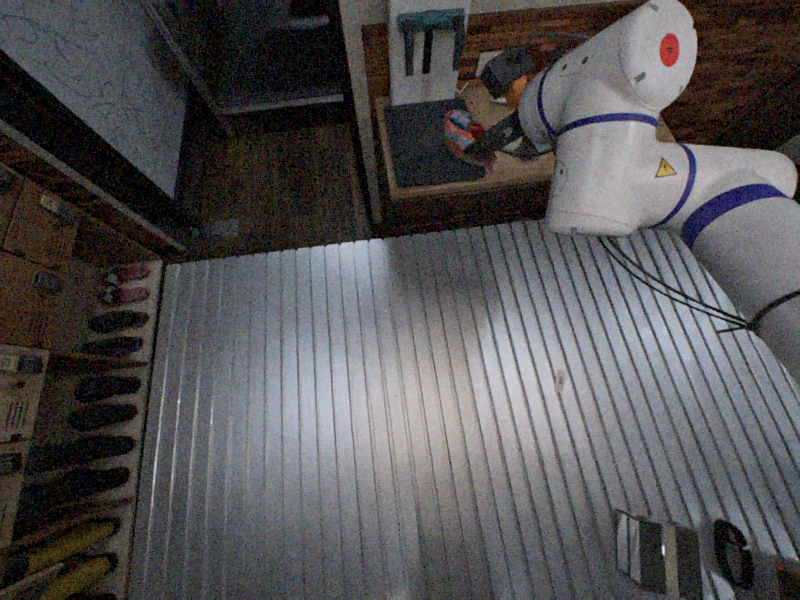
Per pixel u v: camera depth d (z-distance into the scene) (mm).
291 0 2096
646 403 737
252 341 788
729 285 282
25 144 978
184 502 669
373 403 735
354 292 830
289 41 1949
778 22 946
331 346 794
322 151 1939
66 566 1117
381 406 733
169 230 1565
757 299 254
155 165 1470
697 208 318
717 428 707
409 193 876
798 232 247
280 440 710
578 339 781
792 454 686
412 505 664
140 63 1453
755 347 772
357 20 801
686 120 1313
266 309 827
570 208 345
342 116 2037
